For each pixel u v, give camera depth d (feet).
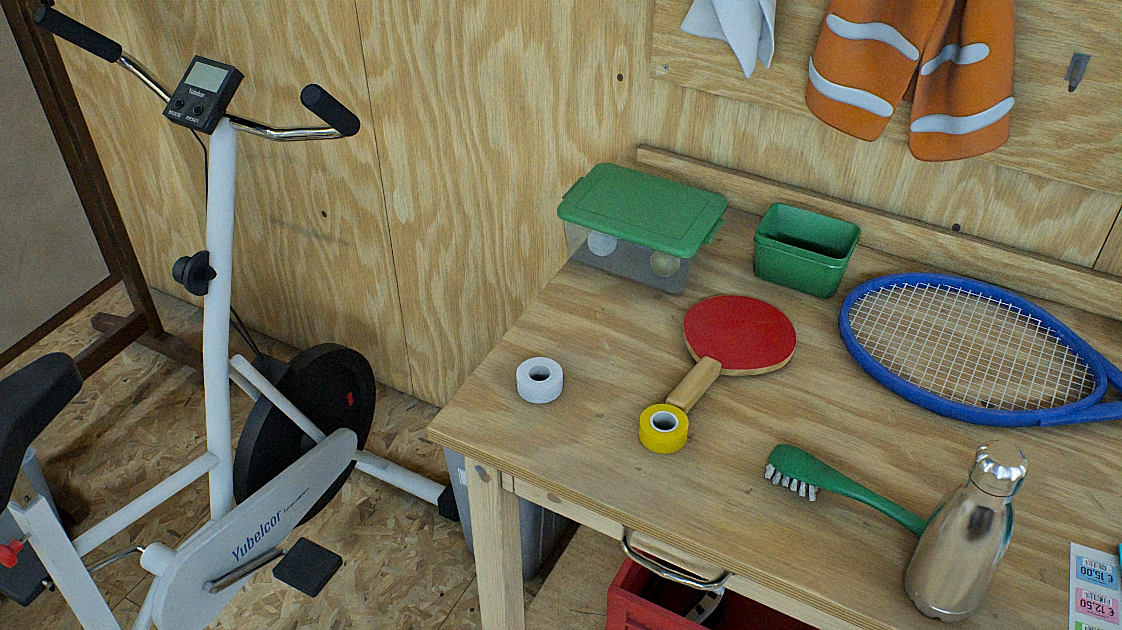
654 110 4.920
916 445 3.785
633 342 4.223
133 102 7.078
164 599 4.990
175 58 6.537
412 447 7.265
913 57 3.836
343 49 5.724
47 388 4.106
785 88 4.452
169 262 8.222
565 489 3.643
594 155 5.285
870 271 4.581
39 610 6.255
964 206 4.417
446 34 5.279
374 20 5.470
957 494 2.931
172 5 6.228
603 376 4.069
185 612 5.182
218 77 4.456
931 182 4.424
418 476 6.853
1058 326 4.185
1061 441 3.798
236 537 5.380
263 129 4.536
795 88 4.428
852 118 4.136
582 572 5.701
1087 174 4.023
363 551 6.583
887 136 4.351
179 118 4.435
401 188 6.216
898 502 3.581
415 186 6.140
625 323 4.314
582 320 4.330
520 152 5.534
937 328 4.285
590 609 5.520
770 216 4.558
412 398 7.638
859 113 4.117
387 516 6.797
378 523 6.753
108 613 4.969
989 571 2.992
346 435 6.090
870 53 3.978
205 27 6.201
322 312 7.537
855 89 4.064
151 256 8.309
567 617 5.483
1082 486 3.634
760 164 4.808
